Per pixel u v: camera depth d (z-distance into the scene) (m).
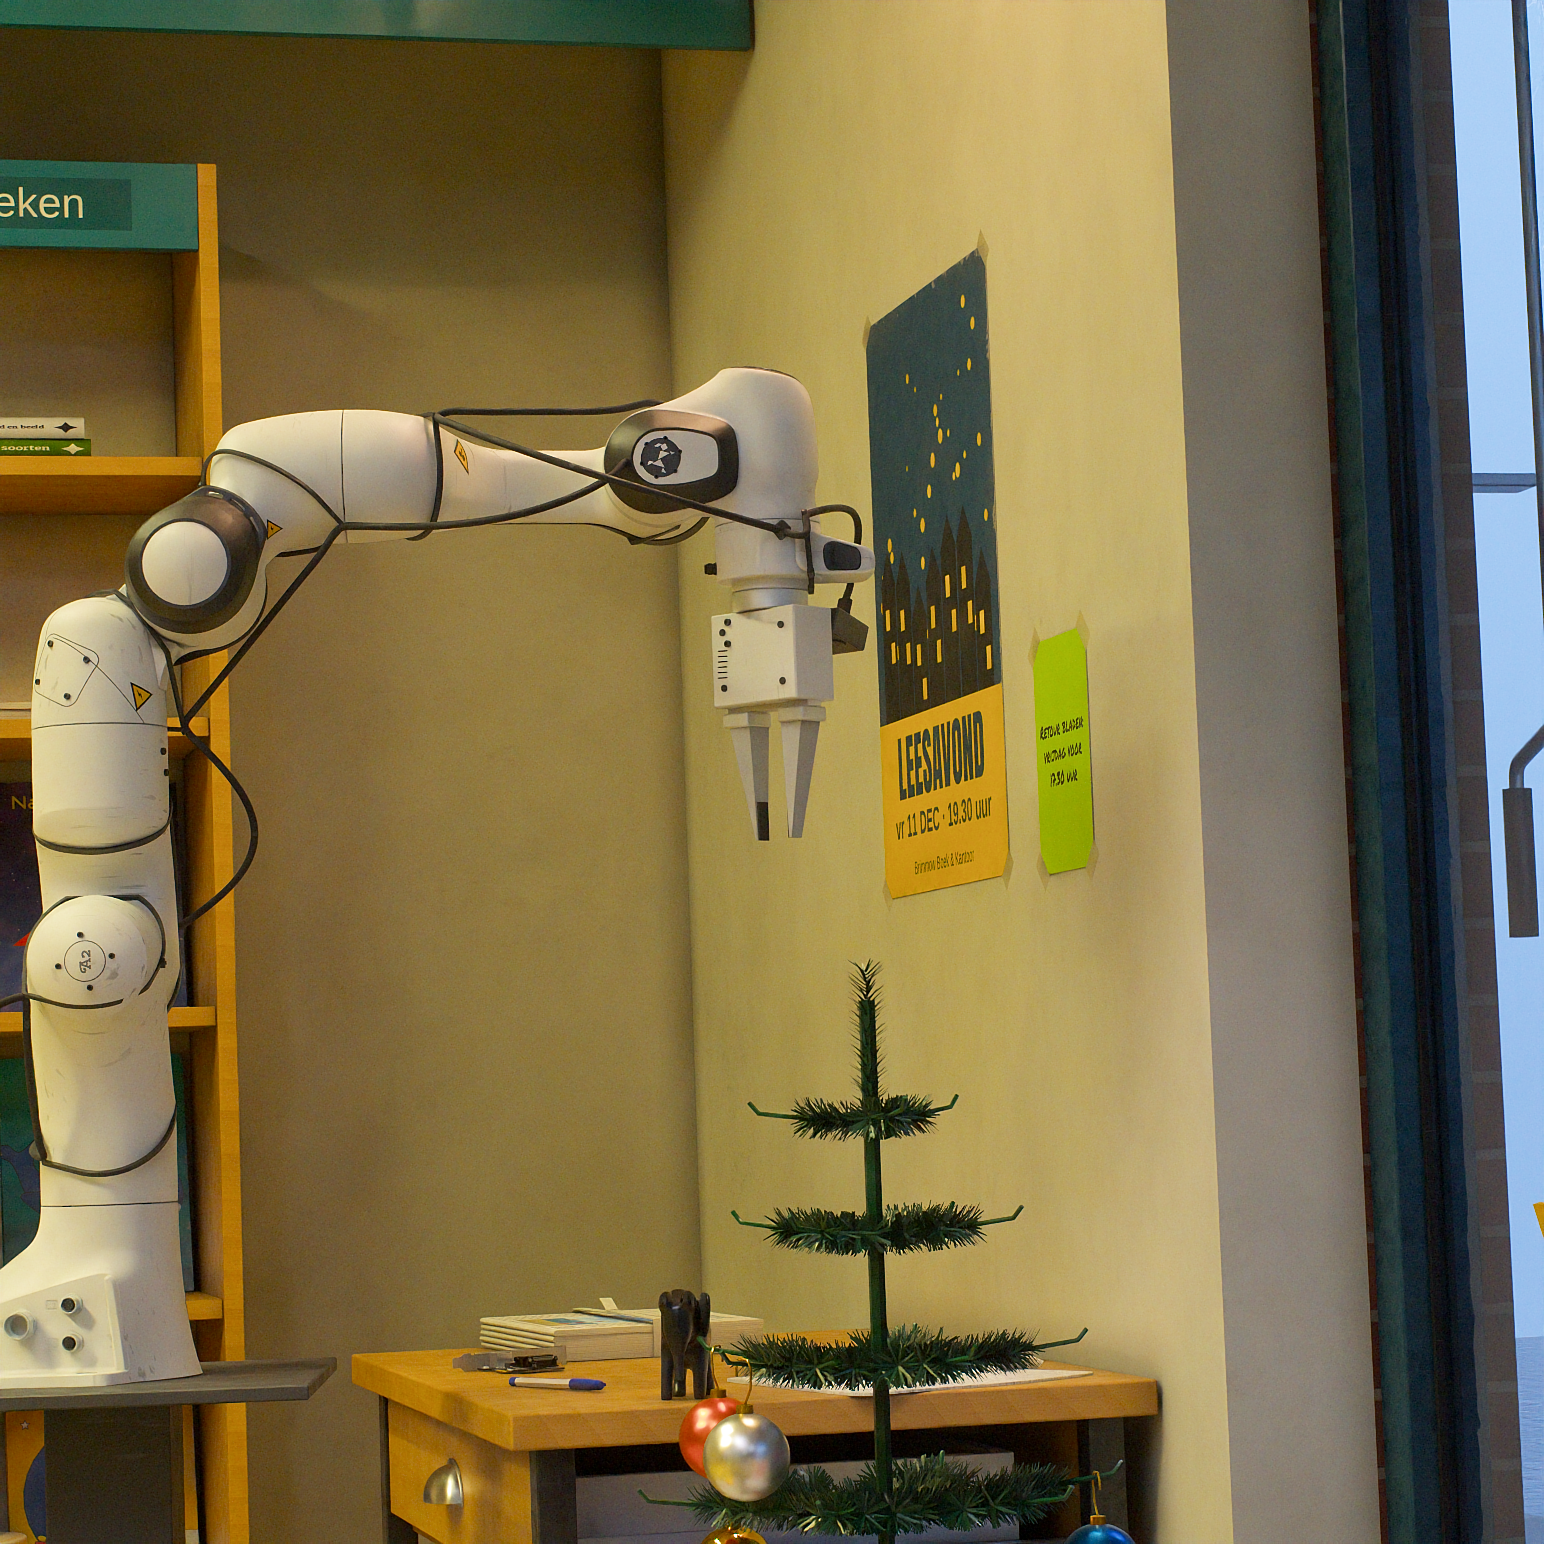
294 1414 4.793
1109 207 3.384
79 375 4.826
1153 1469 3.321
